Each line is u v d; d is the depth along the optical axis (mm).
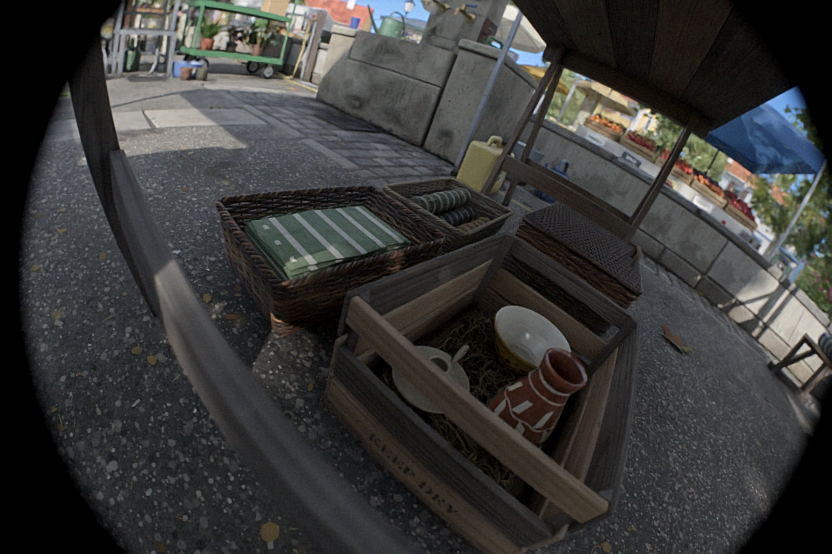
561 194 1053
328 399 379
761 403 870
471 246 475
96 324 321
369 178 1173
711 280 1782
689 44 452
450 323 618
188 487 244
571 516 209
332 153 1266
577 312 638
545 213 751
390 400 299
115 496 192
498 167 1145
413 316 452
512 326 553
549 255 639
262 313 479
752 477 511
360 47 1933
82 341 291
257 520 251
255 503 265
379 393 306
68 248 379
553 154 2185
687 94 725
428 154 1876
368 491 324
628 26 548
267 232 483
